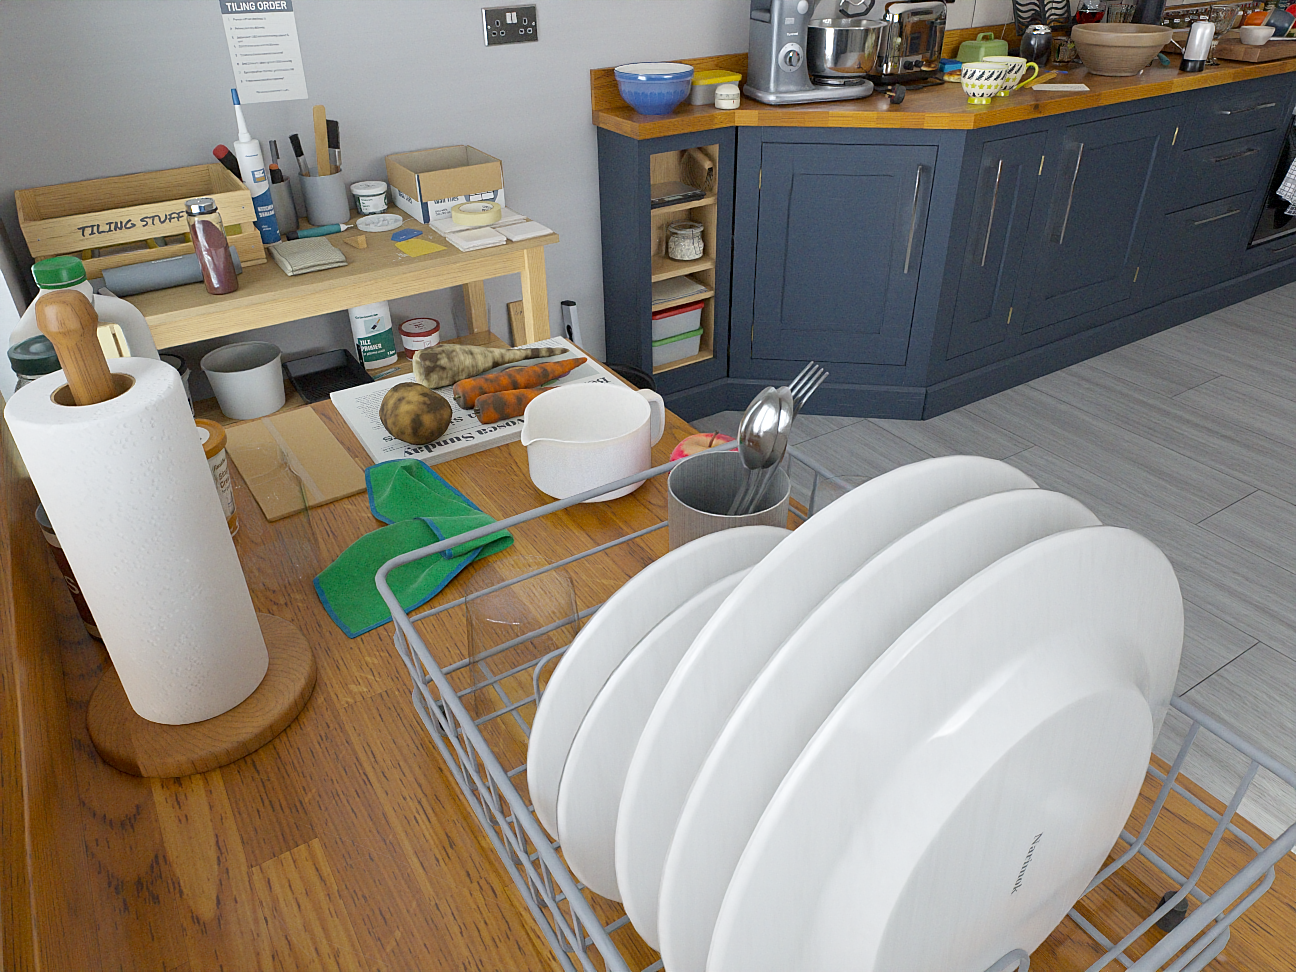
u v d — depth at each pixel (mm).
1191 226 3233
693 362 2825
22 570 659
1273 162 3341
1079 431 2790
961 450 2704
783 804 287
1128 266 3129
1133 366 3168
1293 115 3296
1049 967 485
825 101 2524
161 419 517
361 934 501
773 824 288
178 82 1944
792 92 2466
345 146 2182
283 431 973
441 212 2123
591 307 2764
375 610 729
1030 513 353
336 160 2090
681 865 321
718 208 2603
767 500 665
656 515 838
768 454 609
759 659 342
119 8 1834
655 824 351
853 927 316
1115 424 2824
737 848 329
